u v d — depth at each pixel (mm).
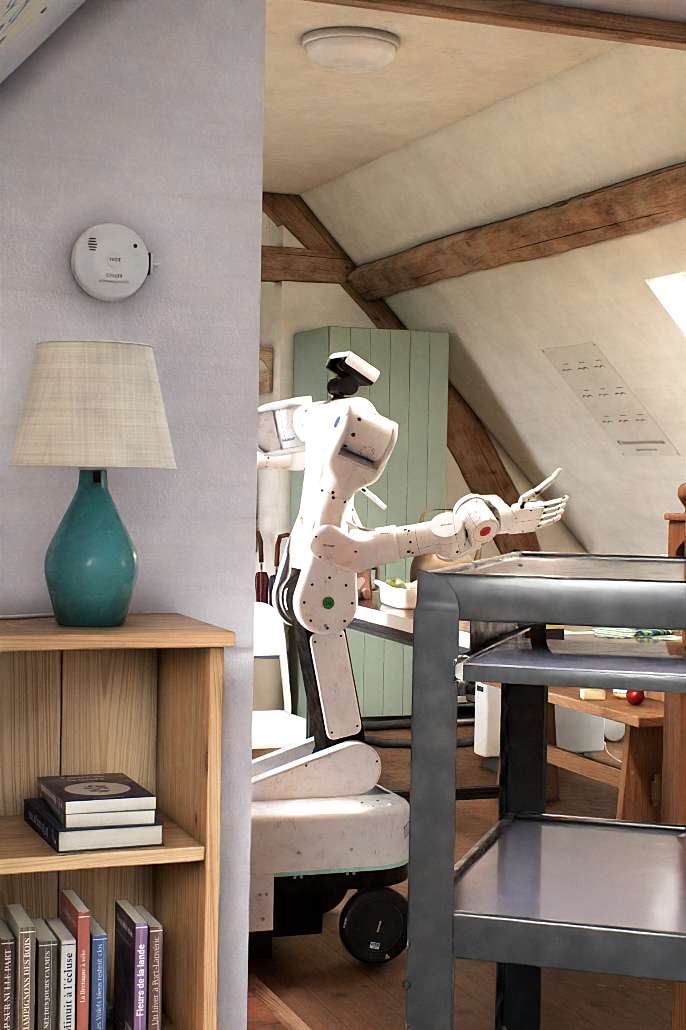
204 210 2359
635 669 1729
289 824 3748
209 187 2360
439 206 6734
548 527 8321
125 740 2319
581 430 7323
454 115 5993
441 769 1813
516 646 1940
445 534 3816
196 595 2373
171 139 2338
